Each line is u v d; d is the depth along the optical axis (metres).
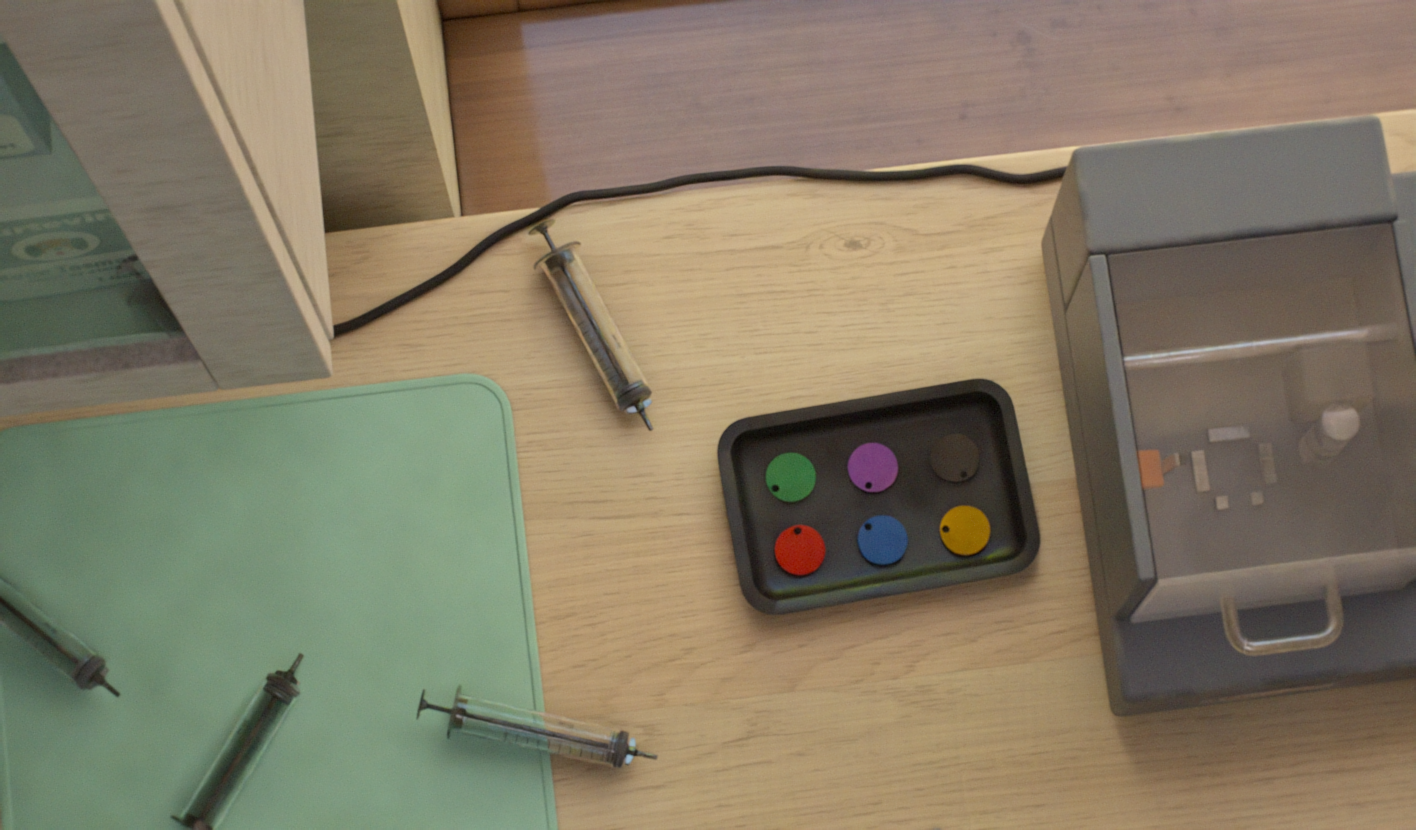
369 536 1.879
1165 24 2.146
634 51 2.142
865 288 1.916
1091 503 1.821
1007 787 1.843
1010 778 1.844
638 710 1.855
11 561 1.876
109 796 1.842
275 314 1.371
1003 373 1.903
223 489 1.886
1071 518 1.881
